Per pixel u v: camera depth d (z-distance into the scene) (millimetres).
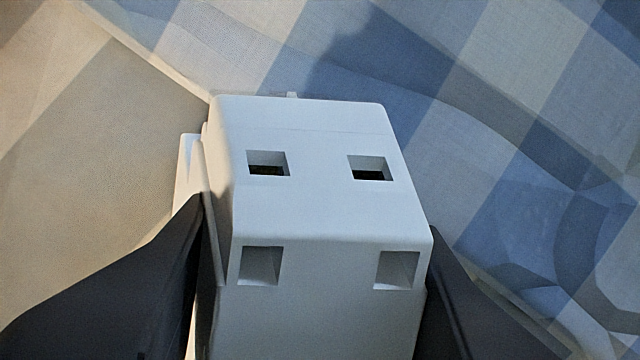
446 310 221
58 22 281
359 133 254
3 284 305
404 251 242
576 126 316
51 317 196
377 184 240
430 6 295
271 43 292
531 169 318
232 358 238
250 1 287
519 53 304
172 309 218
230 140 245
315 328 237
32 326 192
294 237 227
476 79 305
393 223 233
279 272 230
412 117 306
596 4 303
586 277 335
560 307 338
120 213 303
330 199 235
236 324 234
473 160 314
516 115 311
